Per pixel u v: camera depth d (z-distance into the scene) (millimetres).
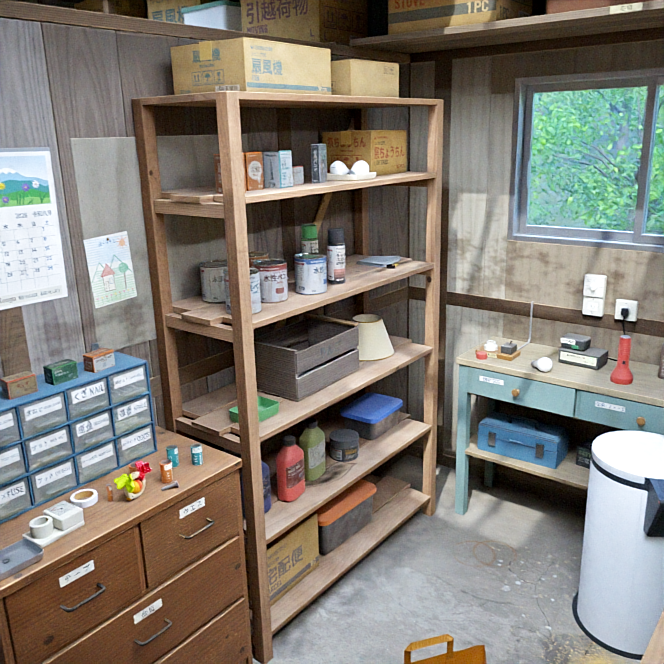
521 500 3225
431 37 2575
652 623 2209
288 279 2532
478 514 3117
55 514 1657
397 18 2634
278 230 2603
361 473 2573
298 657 2297
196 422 2182
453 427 3470
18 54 1722
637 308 2747
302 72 2070
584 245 2836
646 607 2194
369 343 2725
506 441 2927
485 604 2528
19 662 1530
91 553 1641
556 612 2477
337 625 2441
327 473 2580
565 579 2656
